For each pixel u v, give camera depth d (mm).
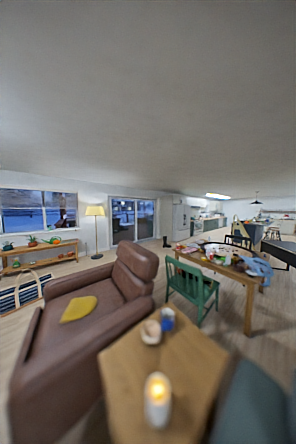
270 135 952
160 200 4029
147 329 629
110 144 1089
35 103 667
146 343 573
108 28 390
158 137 981
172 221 3630
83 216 2541
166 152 1240
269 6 347
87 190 2554
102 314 805
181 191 3956
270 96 623
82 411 530
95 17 367
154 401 354
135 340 586
